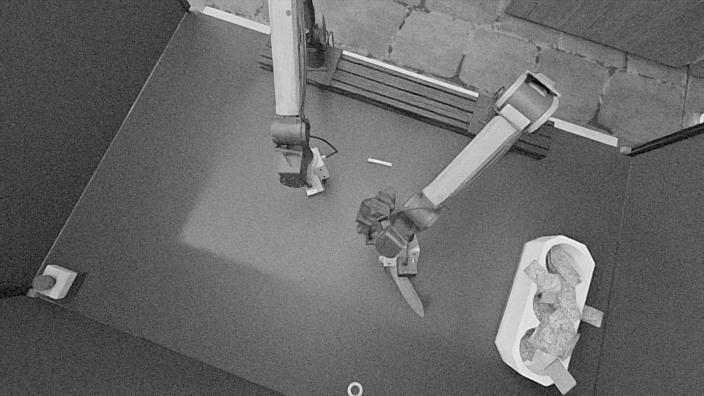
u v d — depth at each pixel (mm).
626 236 813
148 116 894
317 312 782
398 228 607
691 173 701
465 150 533
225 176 857
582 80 1761
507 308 774
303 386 744
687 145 734
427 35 1812
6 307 684
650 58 1771
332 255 814
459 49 1794
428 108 868
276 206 841
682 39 1607
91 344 662
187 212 834
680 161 737
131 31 817
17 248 725
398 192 854
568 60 1789
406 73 941
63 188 783
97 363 608
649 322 679
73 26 680
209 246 814
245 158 870
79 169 807
